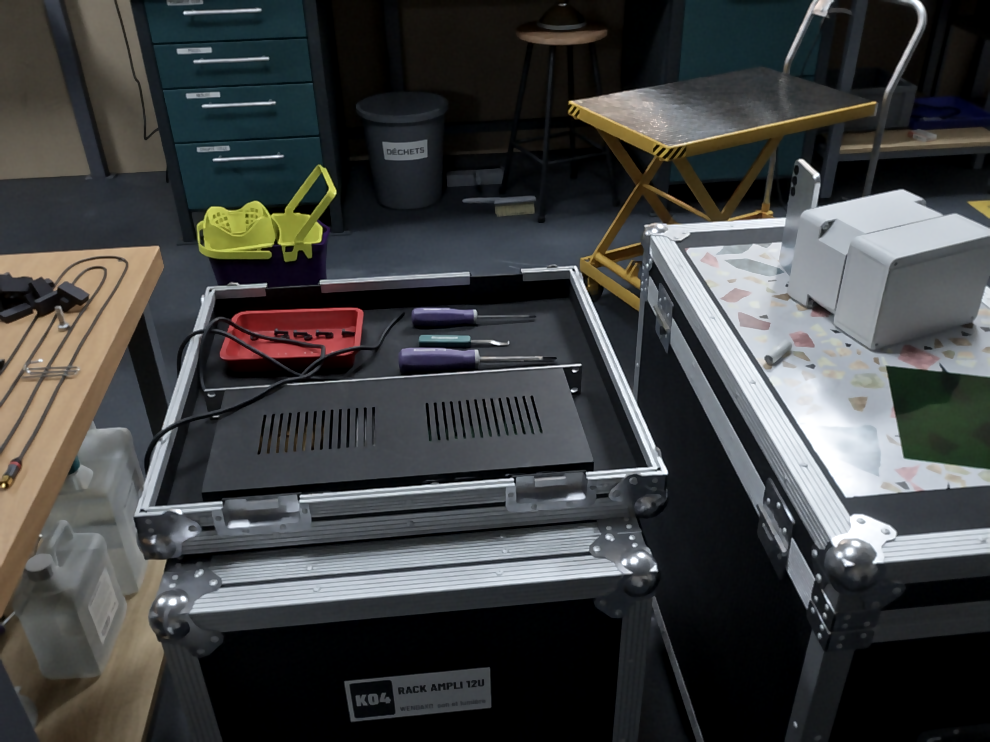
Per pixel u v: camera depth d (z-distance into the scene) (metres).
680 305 1.321
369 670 0.985
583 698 1.048
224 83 3.026
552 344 1.311
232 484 0.984
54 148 3.858
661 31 3.210
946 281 1.142
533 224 3.399
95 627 1.400
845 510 0.903
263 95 3.060
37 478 0.984
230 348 1.261
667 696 1.630
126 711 1.367
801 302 1.252
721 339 1.185
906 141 3.441
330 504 0.953
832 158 3.396
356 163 3.994
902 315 1.140
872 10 3.899
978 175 3.727
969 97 4.097
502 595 0.941
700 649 1.352
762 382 1.098
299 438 1.053
